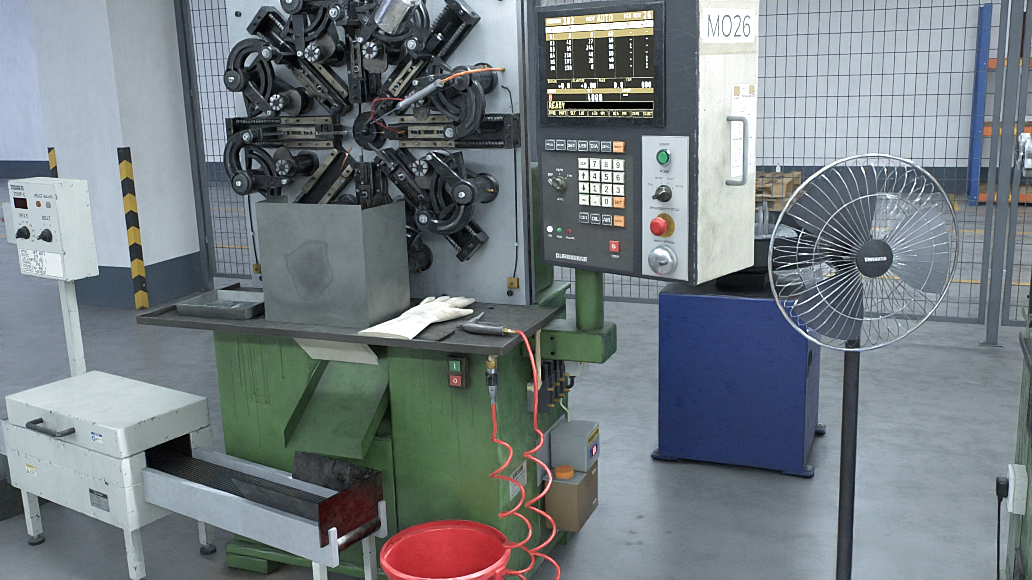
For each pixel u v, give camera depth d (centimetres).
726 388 335.0
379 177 259.8
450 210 245.2
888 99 990.8
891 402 402.4
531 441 264.6
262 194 265.7
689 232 210.2
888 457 347.7
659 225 210.9
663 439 348.0
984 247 467.5
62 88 593.8
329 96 255.1
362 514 238.2
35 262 306.7
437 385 247.0
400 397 252.1
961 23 951.3
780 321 323.0
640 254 220.0
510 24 240.0
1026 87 446.4
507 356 245.5
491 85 243.9
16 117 1445.6
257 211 241.8
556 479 270.7
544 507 277.2
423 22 234.3
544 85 229.0
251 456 275.5
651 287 621.6
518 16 240.1
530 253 256.3
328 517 228.4
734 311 328.2
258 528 243.7
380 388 258.3
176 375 471.5
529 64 532.9
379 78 255.8
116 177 592.9
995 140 455.8
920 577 267.5
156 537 305.8
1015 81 446.7
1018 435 242.3
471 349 215.3
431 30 244.8
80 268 302.0
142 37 595.1
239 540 284.4
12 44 1417.8
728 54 210.4
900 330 506.4
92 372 313.1
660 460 351.8
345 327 238.5
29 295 659.6
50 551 299.1
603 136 220.8
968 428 371.9
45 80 597.6
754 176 225.3
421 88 242.9
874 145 1005.2
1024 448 228.7
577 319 249.1
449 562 249.4
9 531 313.3
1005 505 308.1
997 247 464.5
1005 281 467.3
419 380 248.7
